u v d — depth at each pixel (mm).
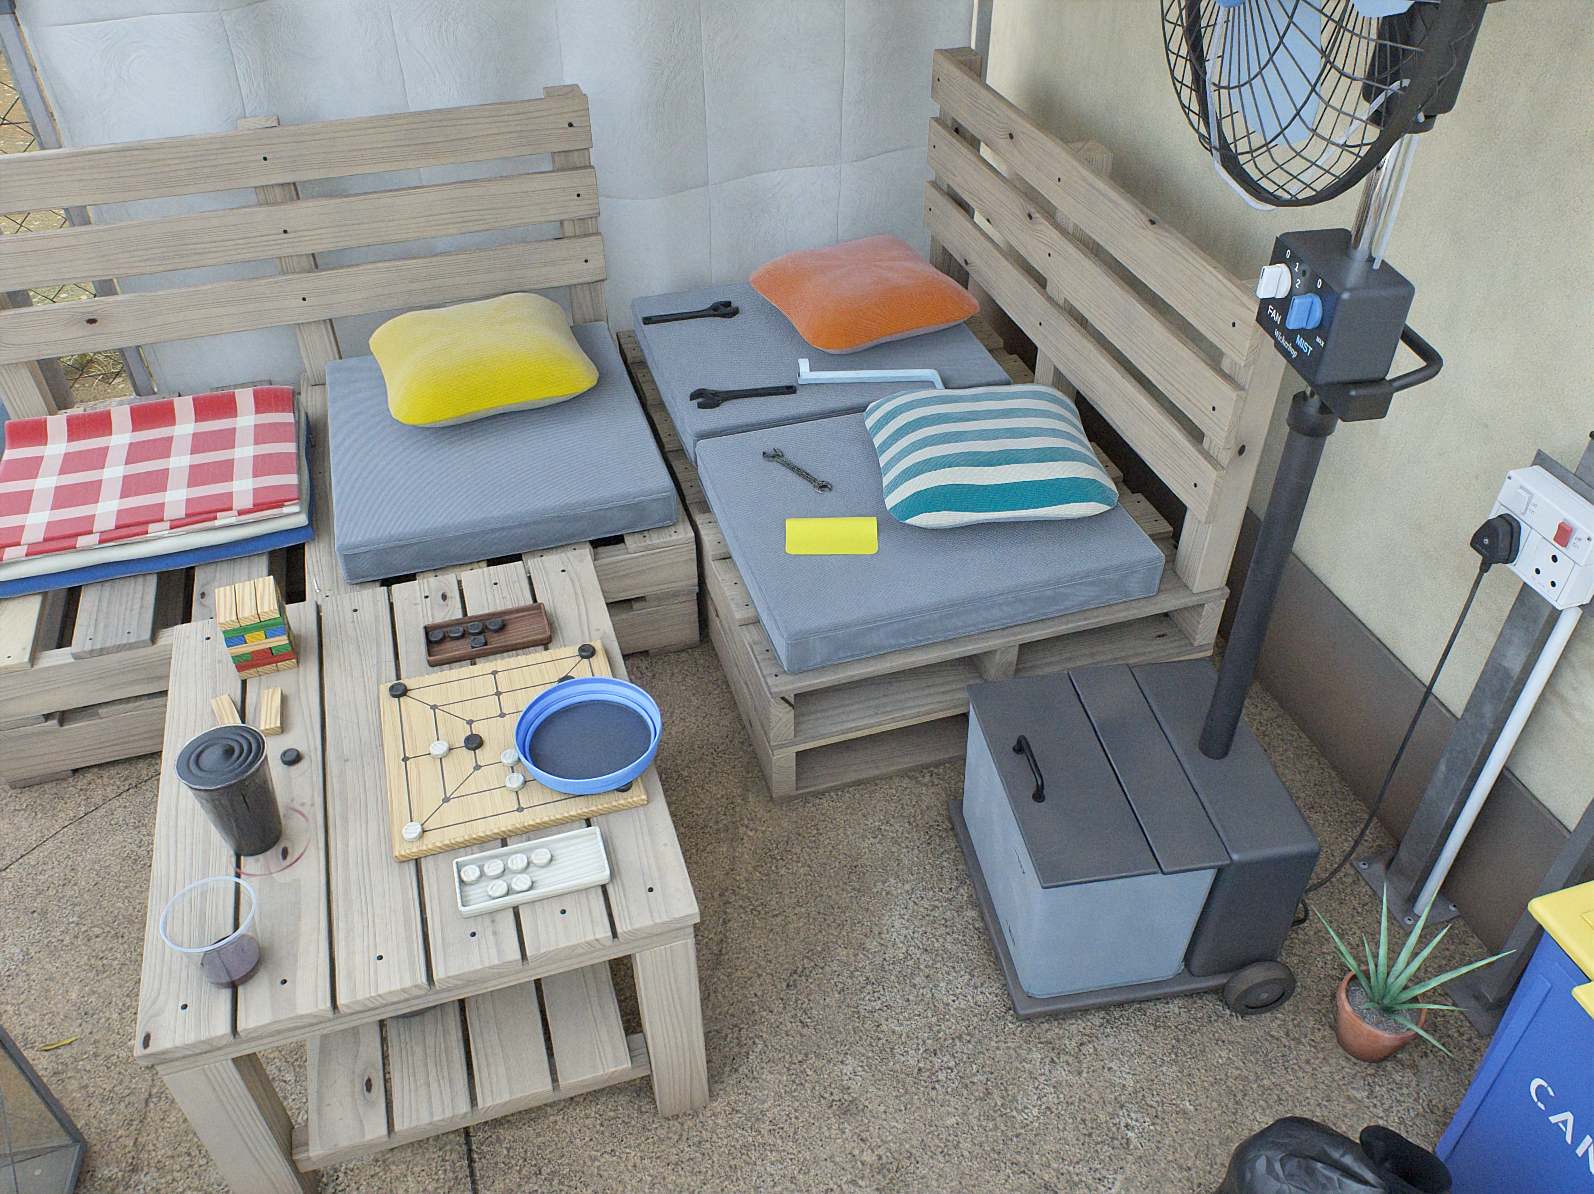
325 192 2627
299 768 1597
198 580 2158
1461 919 1944
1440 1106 1714
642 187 2725
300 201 2403
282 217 2402
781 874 2013
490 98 2571
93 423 2361
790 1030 1804
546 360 2338
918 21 2759
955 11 2763
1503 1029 1452
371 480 2234
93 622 2076
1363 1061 1763
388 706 1658
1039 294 2405
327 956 1387
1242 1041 1788
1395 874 1969
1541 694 1722
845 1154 1666
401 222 2474
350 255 2730
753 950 1906
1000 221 2500
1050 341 2395
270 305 2497
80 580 2131
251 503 2181
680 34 2586
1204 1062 1764
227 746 1423
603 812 1534
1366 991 1735
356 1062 1608
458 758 1587
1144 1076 1748
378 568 2135
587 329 2654
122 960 1896
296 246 2442
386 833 1517
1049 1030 1803
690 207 2822
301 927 1415
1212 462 1970
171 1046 1306
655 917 1424
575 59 2573
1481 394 1720
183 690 1706
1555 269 1568
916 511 2030
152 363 2700
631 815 1537
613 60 2555
